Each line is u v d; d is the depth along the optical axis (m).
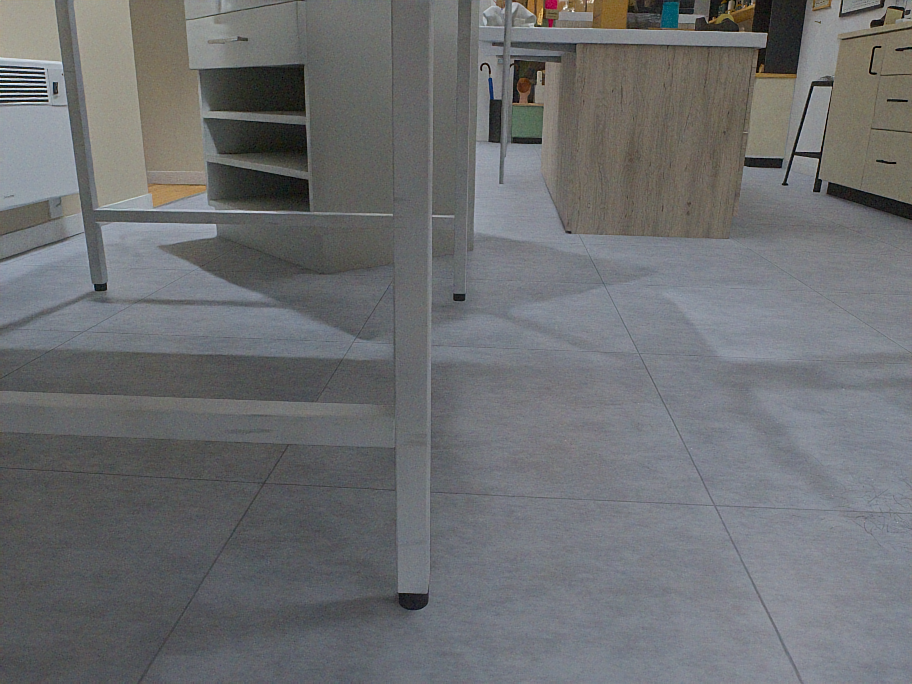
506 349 1.528
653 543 0.868
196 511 0.915
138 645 0.689
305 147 2.793
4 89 2.123
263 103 2.639
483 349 1.525
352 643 0.699
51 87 2.347
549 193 4.035
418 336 0.652
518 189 4.182
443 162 2.312
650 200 2.784
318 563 0.819
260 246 2.415
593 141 2.729
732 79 2.627
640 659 0.685
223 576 0.793
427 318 0.647
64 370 1.366
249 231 2.457
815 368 1.452
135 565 0.807
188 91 3.998
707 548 0.859
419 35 0.572
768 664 0.680
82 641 0.691
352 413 0.687
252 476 1.002
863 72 3.797
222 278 2.065
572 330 1.661
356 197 2.136
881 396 1.317
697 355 1.514
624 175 2.761
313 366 1.412
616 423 1.189
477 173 5.010
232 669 0.663
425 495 0.703
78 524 0.880
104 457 1.044
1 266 2.165
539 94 8.400
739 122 2.672
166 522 0.890
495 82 8.521
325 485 0.984
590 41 2.606
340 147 2.059
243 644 0.694
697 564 0.829
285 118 2.076
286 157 2.490
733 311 1.838
